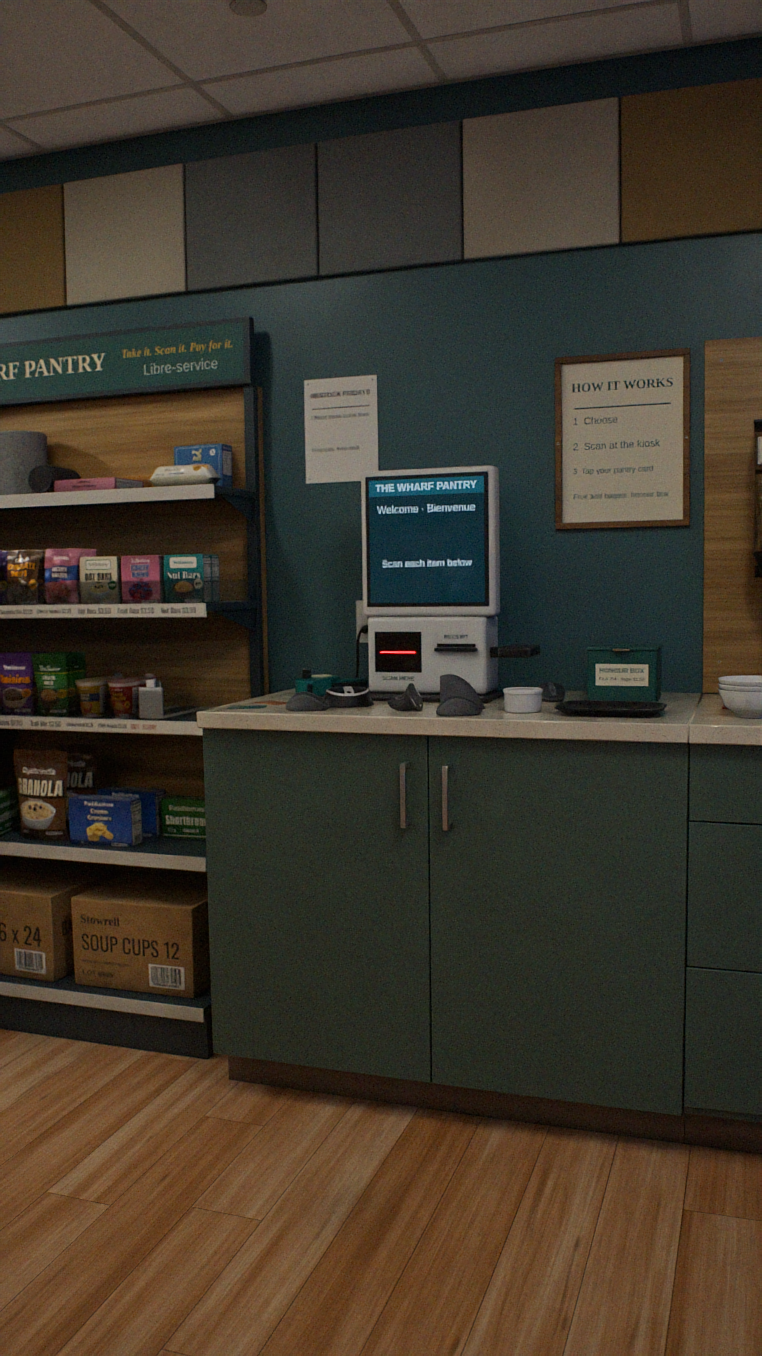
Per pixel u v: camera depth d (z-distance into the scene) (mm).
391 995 2432
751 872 2158
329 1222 2063
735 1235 1991
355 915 2443
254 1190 2178
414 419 2915
